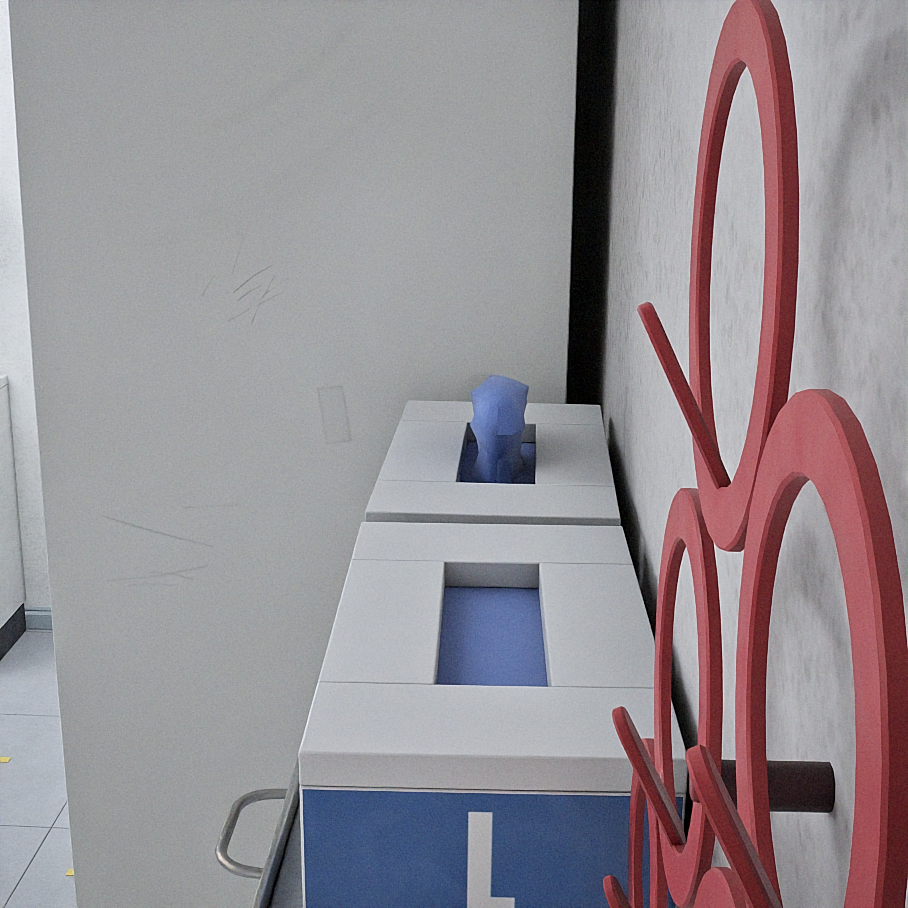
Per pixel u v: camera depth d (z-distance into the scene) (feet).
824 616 0.897
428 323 2.921
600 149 3.260
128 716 3.208
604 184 3.099
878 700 0.459
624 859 1.409
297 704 3.181
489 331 2.920
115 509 3.066
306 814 1.403
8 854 10.603
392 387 2.963
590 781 1.385
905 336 0.726
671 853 1.003
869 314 0.800
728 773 0.861
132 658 3.166
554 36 2.748
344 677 1.551
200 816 3.274
